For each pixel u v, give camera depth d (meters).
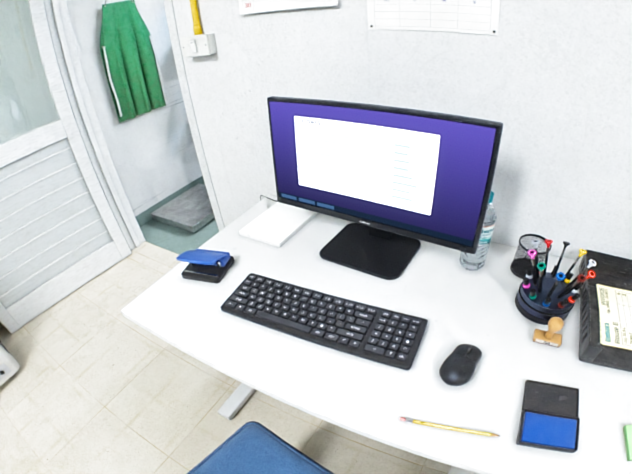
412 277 0.879
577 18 0.568
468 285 0.839
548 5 0.582
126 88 2.010
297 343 0.729
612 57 0.576
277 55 0.949
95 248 1.967
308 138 0.850
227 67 1.047
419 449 0.514
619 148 0.674
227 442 0.778
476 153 0.658
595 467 0.421
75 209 1.793
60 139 1.590
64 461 1.012
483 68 0.732
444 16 0.699
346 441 1.158
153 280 1.970
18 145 1.406
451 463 0.494
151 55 2.098
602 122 0.665
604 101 0.638
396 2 0.725
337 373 0.661
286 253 0.990
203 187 2.770
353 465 1.075
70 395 1.292
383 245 0.977
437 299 0.809
